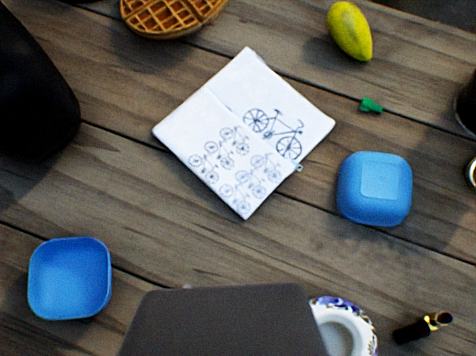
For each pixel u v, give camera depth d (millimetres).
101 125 798
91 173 772
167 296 102
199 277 724
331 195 762
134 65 830
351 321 620
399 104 807
